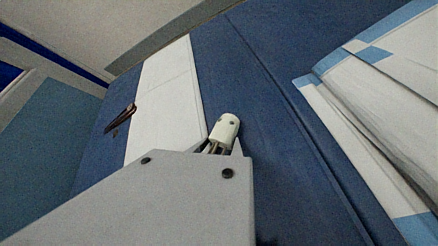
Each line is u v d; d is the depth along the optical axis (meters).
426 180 0.072
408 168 0.079
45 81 0.318
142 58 1.331
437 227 0.071
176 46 0.352
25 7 0.734
